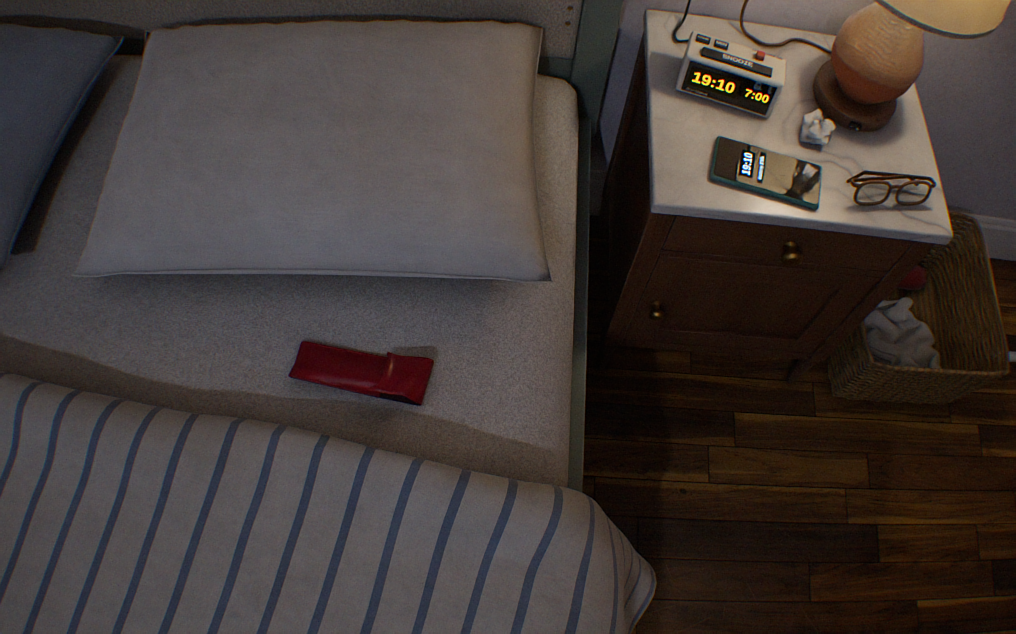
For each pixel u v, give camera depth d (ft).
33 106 3.247
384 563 2.667
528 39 3.598
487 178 3.124
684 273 3.906
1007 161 4.712
